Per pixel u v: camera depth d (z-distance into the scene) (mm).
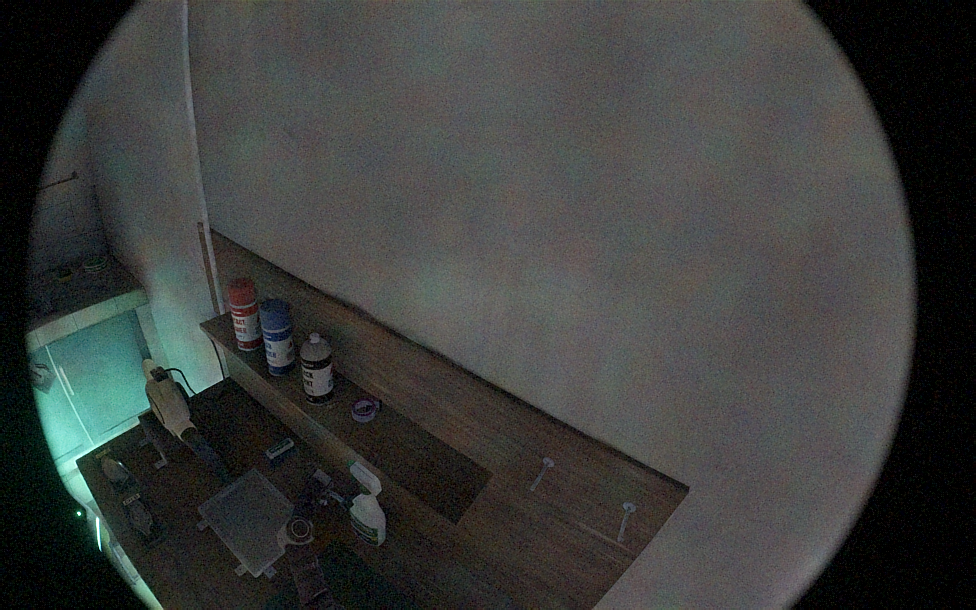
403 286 772
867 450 413
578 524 719
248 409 1367
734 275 449
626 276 524
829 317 403
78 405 1677
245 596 851
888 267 350
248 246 1063
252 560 928
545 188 542
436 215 664
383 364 872
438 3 524
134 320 1833
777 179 390
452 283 699
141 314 1871
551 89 489
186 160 1112
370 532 987
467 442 809
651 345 539
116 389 1856
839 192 359
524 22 474
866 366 393
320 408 882
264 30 732
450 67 552
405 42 575
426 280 732
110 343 1763
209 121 962
